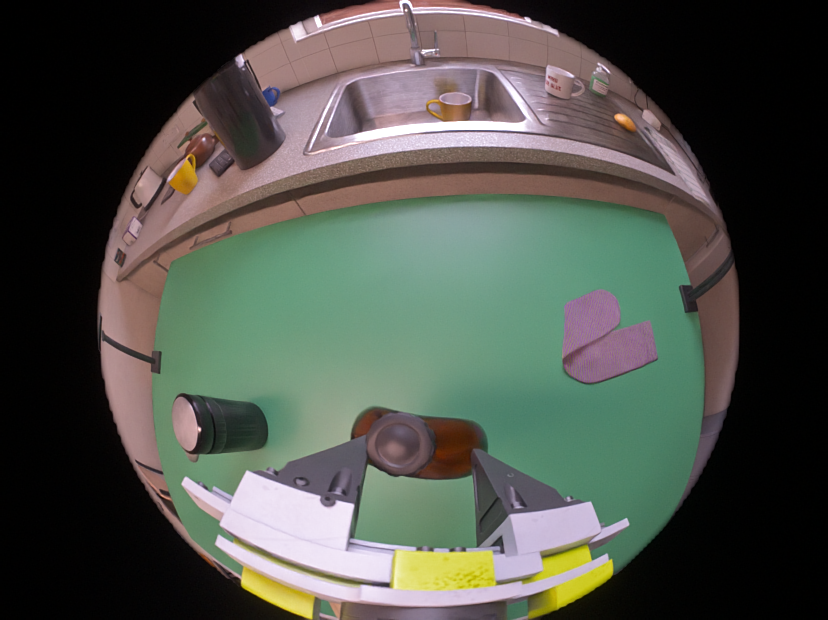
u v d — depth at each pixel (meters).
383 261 0.450
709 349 0.932
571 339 0.367
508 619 0.209
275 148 0.475
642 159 0.383
